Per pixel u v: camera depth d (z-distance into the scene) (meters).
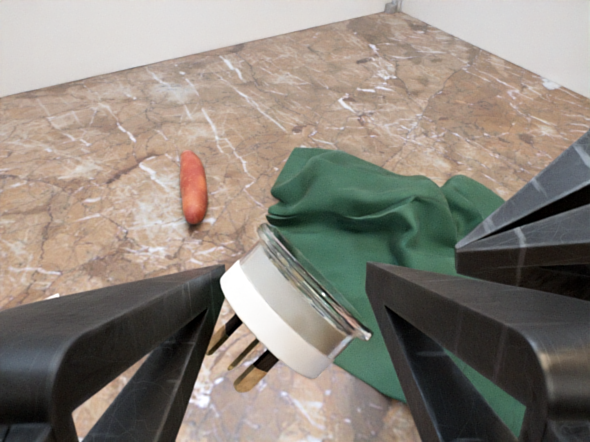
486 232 0.106
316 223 0.431
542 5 0.705
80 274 0.391
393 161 0.544
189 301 0.095
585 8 0.657
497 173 0.540
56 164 0.499
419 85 0.697
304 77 0.692
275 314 0.098
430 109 0.644
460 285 0.083
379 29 0.858
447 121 0.622
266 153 0.540
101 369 0.059
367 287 0.125
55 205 0.451
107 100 0.605
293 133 0.575
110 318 0.062
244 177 0.503
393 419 0.316
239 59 0.723
